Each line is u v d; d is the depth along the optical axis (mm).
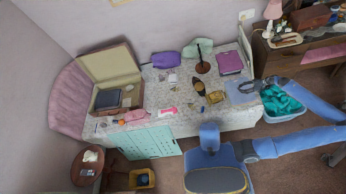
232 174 770
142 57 2142
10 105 1331
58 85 1712
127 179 2021
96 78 2074
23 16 1577
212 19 1749
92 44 1931
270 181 1624
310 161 1621
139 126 1716
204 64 1877
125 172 2074
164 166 1981
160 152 1981
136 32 1833
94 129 1854
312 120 1800
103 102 1942
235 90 1565
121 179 2041
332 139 949
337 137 939
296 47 1502
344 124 945
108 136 1801
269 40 1588
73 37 1840
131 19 1702
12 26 1466
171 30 1836
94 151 1714
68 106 1774
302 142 987
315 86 1979
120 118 1832
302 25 1486
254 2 1620
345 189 1459
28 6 1545
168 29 1823
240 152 1081
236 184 746
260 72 1885
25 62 1507
